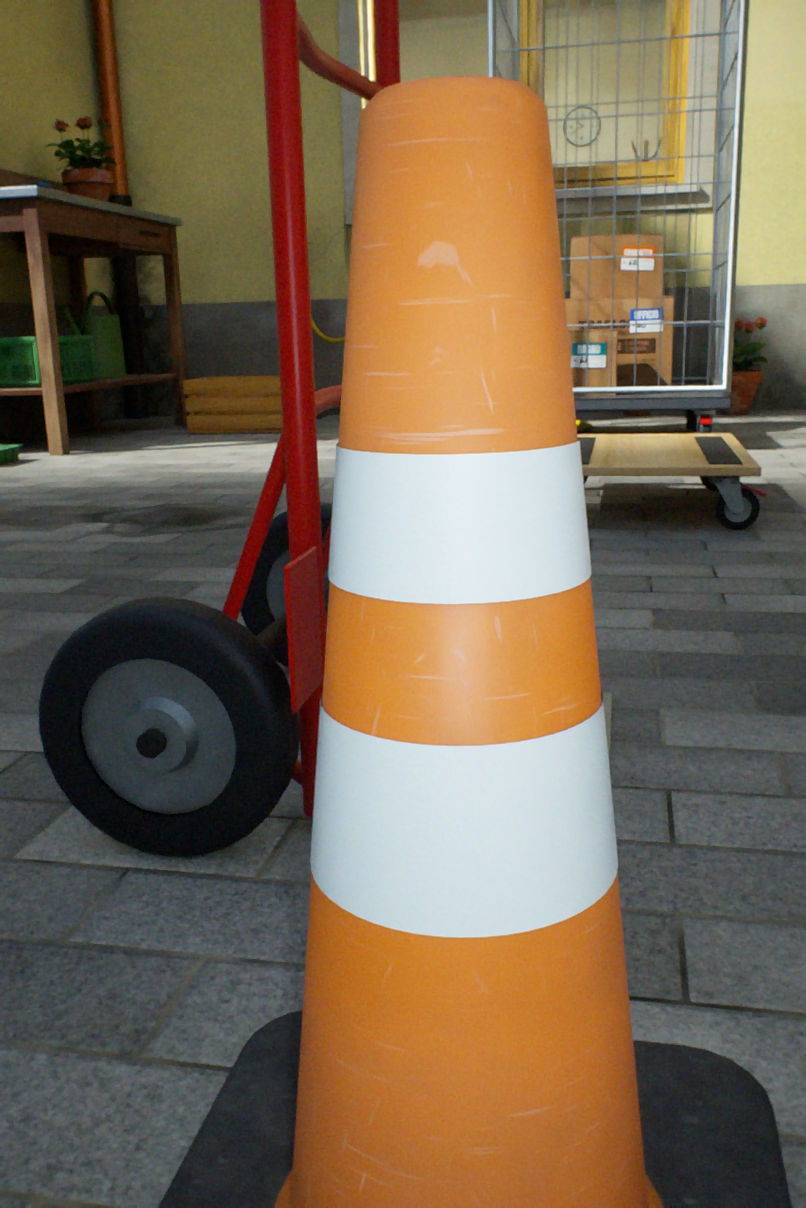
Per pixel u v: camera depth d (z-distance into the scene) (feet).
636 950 2.221
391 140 1.051
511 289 1.061
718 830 2.732
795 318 14.665
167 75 15.557
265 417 13.614
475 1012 1.163
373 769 1.155
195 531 7.044
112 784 2.643
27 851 2.723
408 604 1.109
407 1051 1.184
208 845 2.608
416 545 1.094
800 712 3.529
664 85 15.049
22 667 4.242
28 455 11.859
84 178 13.812
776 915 2.337
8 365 11.923
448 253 1.046
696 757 3.190
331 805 1.218
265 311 16.130
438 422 1.071
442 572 1.091
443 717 1.116
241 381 13.543
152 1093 1.842
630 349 11.619
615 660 4.123
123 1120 1.781
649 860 2.590
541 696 1.132
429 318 1.058
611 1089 1.259
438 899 1.145
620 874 2.528
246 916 2.392
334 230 15.628
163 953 2.258
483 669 1.107
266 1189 1.537
